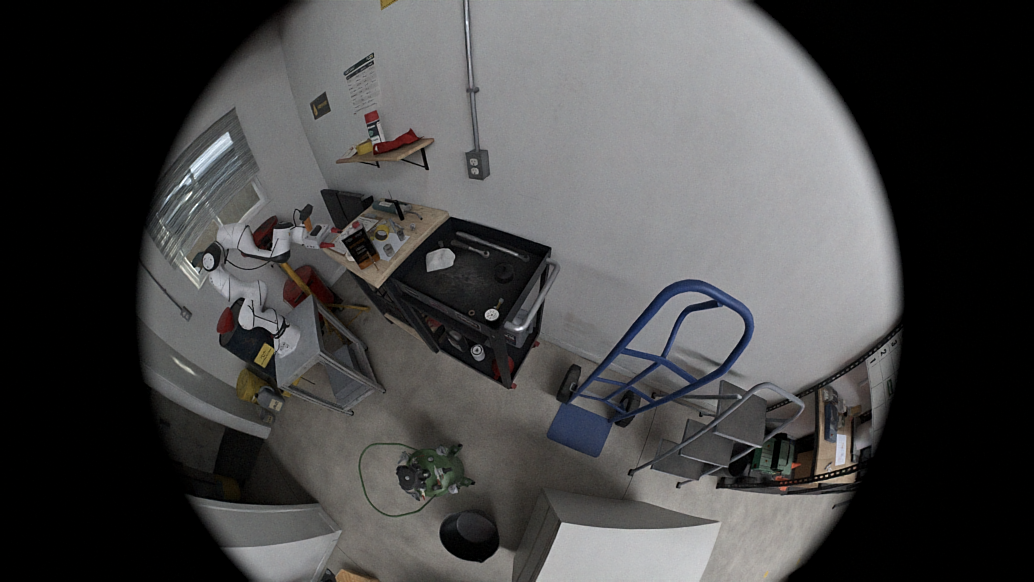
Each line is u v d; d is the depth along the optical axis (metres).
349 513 0.897
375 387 1.337
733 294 0.651
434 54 0.443
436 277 0.947
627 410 1.189
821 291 0.338
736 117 0.264
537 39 0.343
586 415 1.388
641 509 0.754
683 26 0.148
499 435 1.334
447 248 1.043
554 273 0.887
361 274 0.883
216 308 0.745
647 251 0.763
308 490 0.908
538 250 0.987
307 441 1.147
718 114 0.293
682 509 0.923
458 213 1.097
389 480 1.107
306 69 0.463
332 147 1.044
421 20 0.312
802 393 0.597
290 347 0.834
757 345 0.710
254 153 0.660
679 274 0.751
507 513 1.044
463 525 0.979
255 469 0.810
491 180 0.853
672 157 0.470
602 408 1.414
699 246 0.622
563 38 0.320
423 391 1.481
